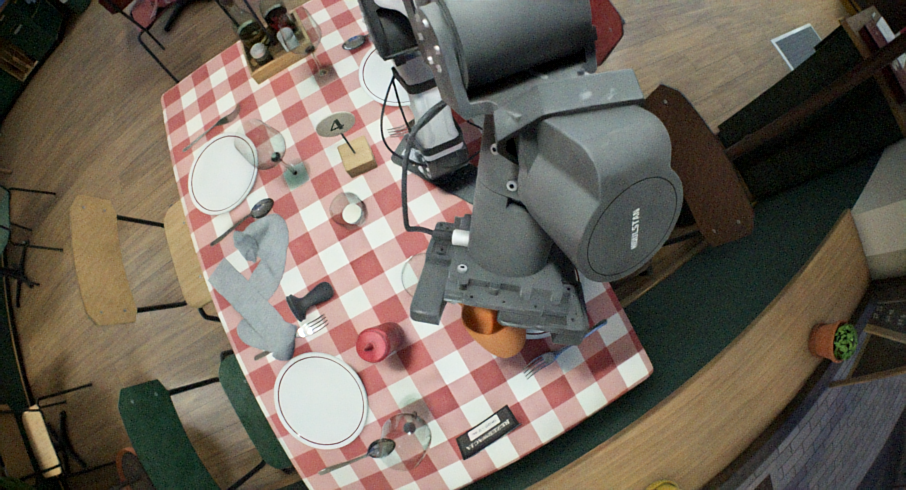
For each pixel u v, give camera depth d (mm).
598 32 795
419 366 651
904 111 519
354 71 753
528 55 150
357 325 663
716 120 1543
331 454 621
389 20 326
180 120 743
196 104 750
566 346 645
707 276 1027
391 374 648
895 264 451
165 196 1496
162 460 600
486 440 583
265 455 894
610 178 115
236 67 764
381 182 708
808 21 1732
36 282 1420
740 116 1301
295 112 738
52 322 1378
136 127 1571
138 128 1569
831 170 942
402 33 339
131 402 607
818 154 972
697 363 611
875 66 392
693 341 708
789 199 1078
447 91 169
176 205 1023
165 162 1527
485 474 612
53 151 1579
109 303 686
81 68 1697
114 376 1340
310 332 659
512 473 631
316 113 736
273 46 732
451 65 149
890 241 457
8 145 1633
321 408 632
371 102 739
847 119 764
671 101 705
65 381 1318
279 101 744
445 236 250
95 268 686
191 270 987
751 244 990
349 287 675
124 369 1349
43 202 1514
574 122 126
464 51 136
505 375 647
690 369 609
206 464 1281
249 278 677
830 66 736
